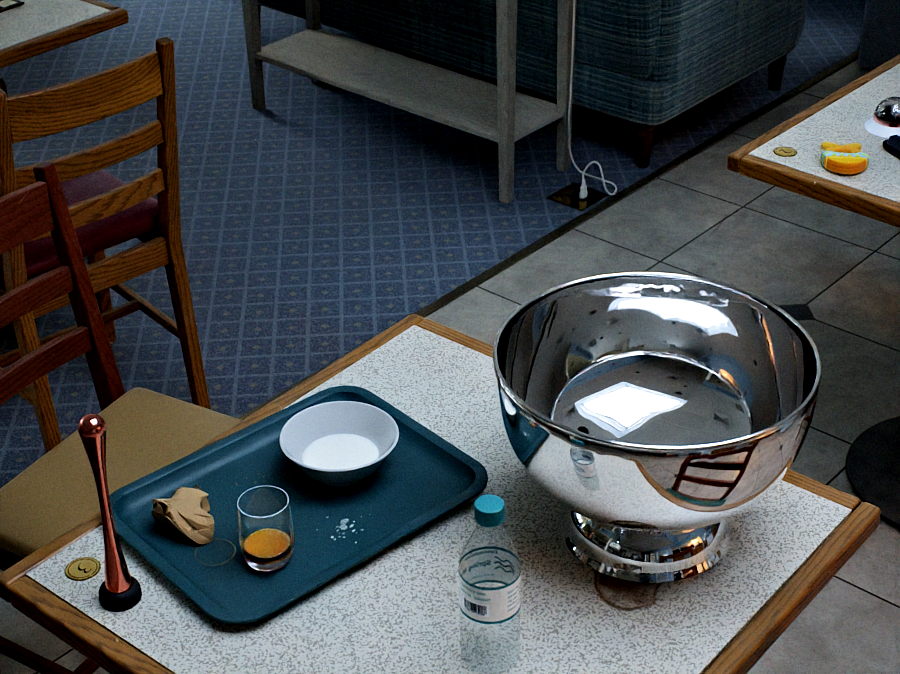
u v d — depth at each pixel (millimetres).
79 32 3332
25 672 2708
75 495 2341
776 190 4264
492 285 3844
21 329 2982
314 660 1649
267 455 1963
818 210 4157
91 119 2829
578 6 4233
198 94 4931
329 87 4959
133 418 2515
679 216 4143
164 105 2962
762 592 1728
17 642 2774
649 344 1897
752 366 1838
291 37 4823
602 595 1728
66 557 1804
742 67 4528
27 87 5009
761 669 2679
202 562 1786
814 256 3939
